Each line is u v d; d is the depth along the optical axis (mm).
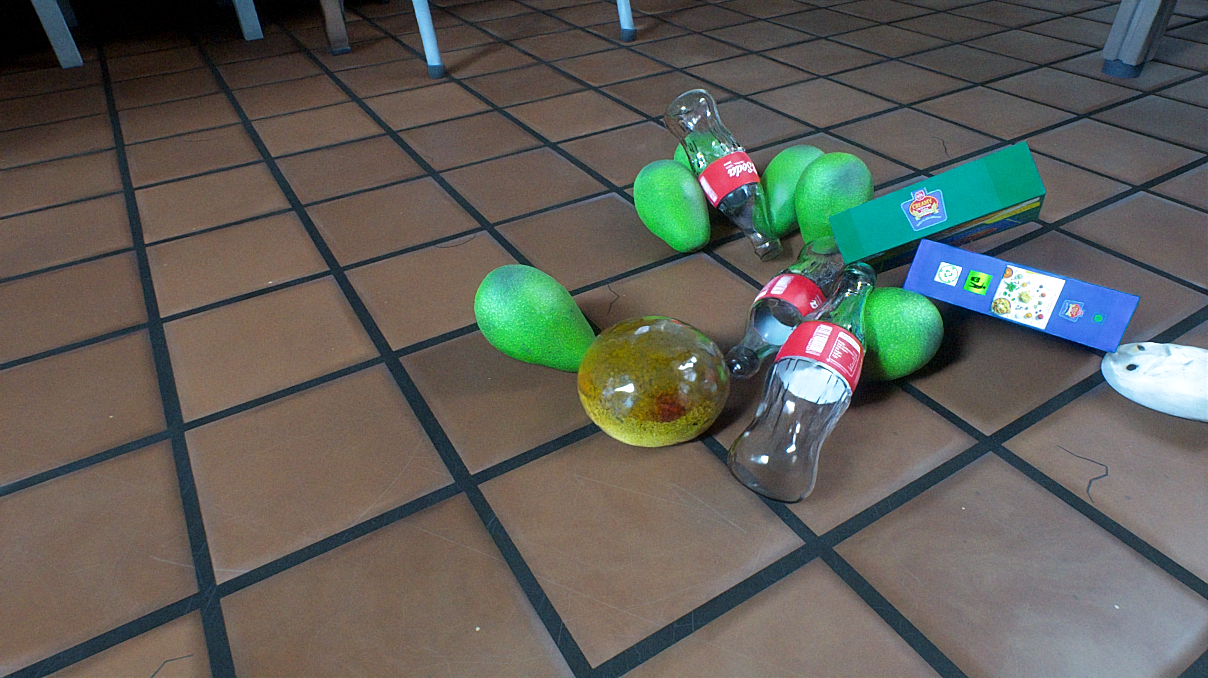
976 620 377
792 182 667
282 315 615
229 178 840
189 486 465
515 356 522
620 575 404
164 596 400
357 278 659
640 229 720
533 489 455
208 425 508
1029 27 1270
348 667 364
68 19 1420
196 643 377
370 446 488
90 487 464
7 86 1135
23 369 563
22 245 723
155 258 697
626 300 620
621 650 369
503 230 725
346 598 396
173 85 1120
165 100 1065
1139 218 714
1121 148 849
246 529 435
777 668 359
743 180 652
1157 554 408
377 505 448
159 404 527
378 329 597
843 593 391
